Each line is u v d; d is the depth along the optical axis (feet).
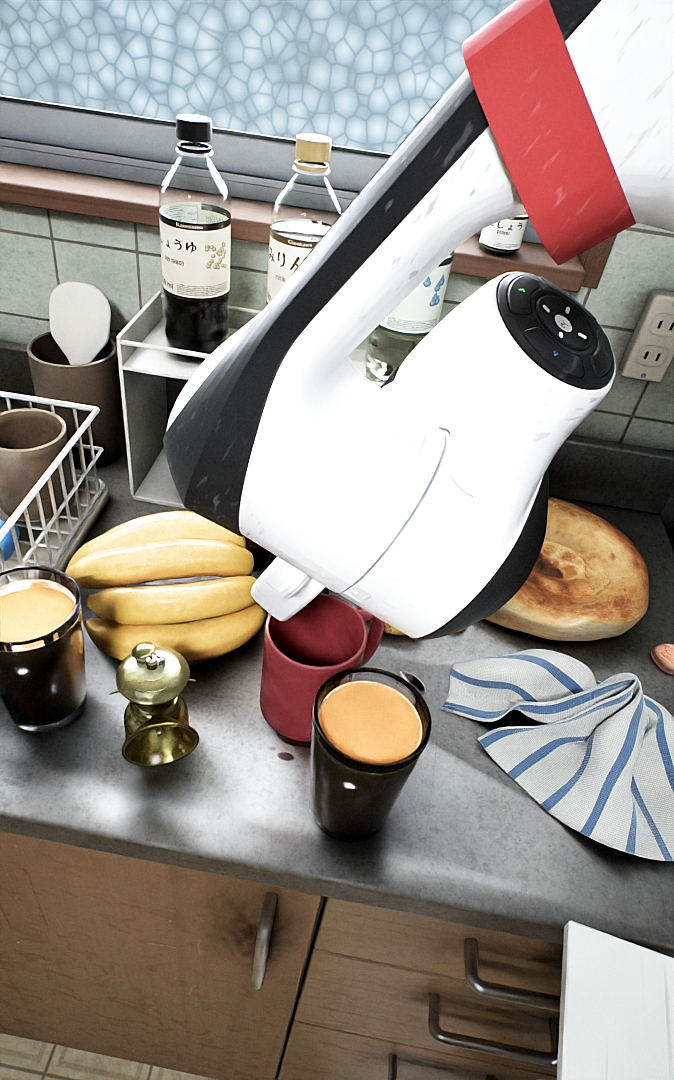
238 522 1.025
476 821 1.754
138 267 2.594
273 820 1.702
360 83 2.319
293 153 2.450
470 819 1.757
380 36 2.229
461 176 0.709
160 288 2.634
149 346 2.183
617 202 0.673
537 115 0.646
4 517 2.432
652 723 1.936
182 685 1.655
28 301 2.752
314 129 2.426
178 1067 3.134
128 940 2.159
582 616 2.183
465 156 0.700
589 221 0.691
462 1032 2.241
